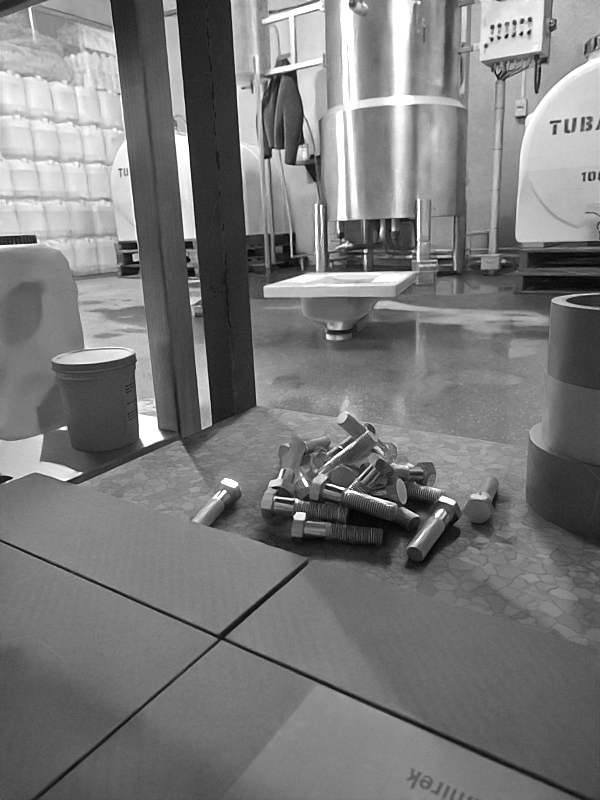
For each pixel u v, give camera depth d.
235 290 0.645
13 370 0.675
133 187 0.669
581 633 0.297
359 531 0.380
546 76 5.006
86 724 0.202
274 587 0.275
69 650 0.238
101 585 0.283
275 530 0.409
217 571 0.288
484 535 0.392
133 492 0.477
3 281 0.655
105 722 0.202
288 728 0.197
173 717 0.203
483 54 4.069
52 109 5.908
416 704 0.205
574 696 0.205
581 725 0.194
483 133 5.377
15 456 0.673
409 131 4.079
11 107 5.561
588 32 4.776
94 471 0.629
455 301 3.269
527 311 2.833
